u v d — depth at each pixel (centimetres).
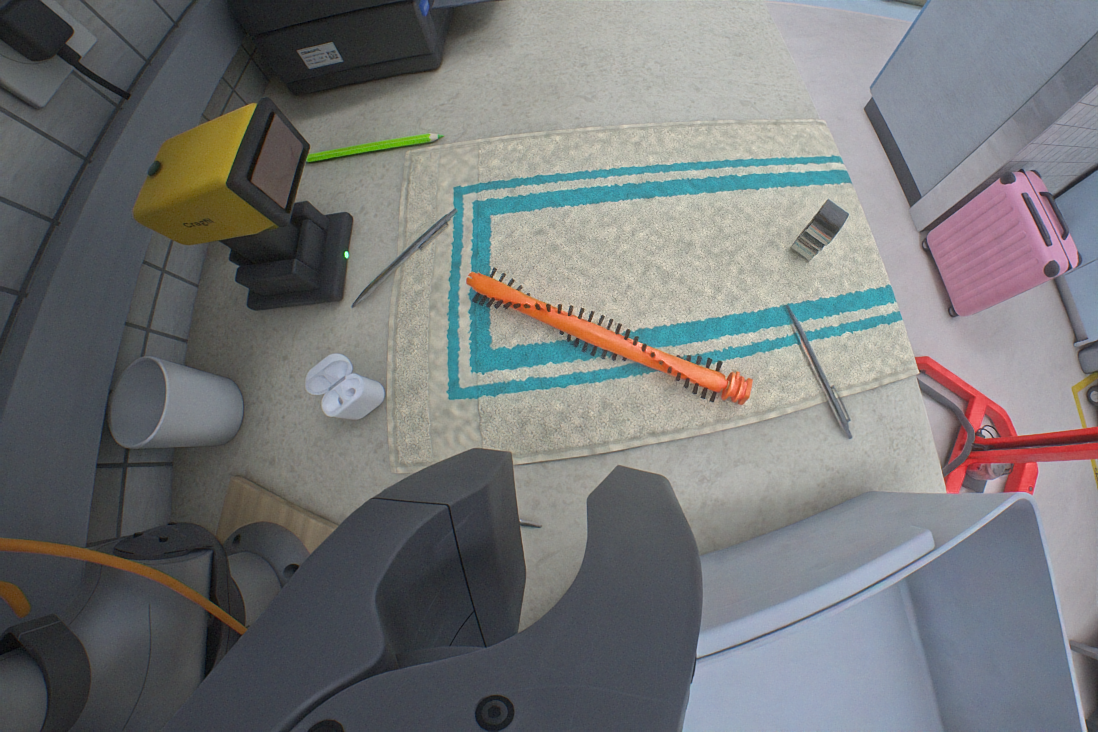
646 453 30.8
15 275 9.7
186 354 22.8
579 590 5.9
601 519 8.2
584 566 6.5
